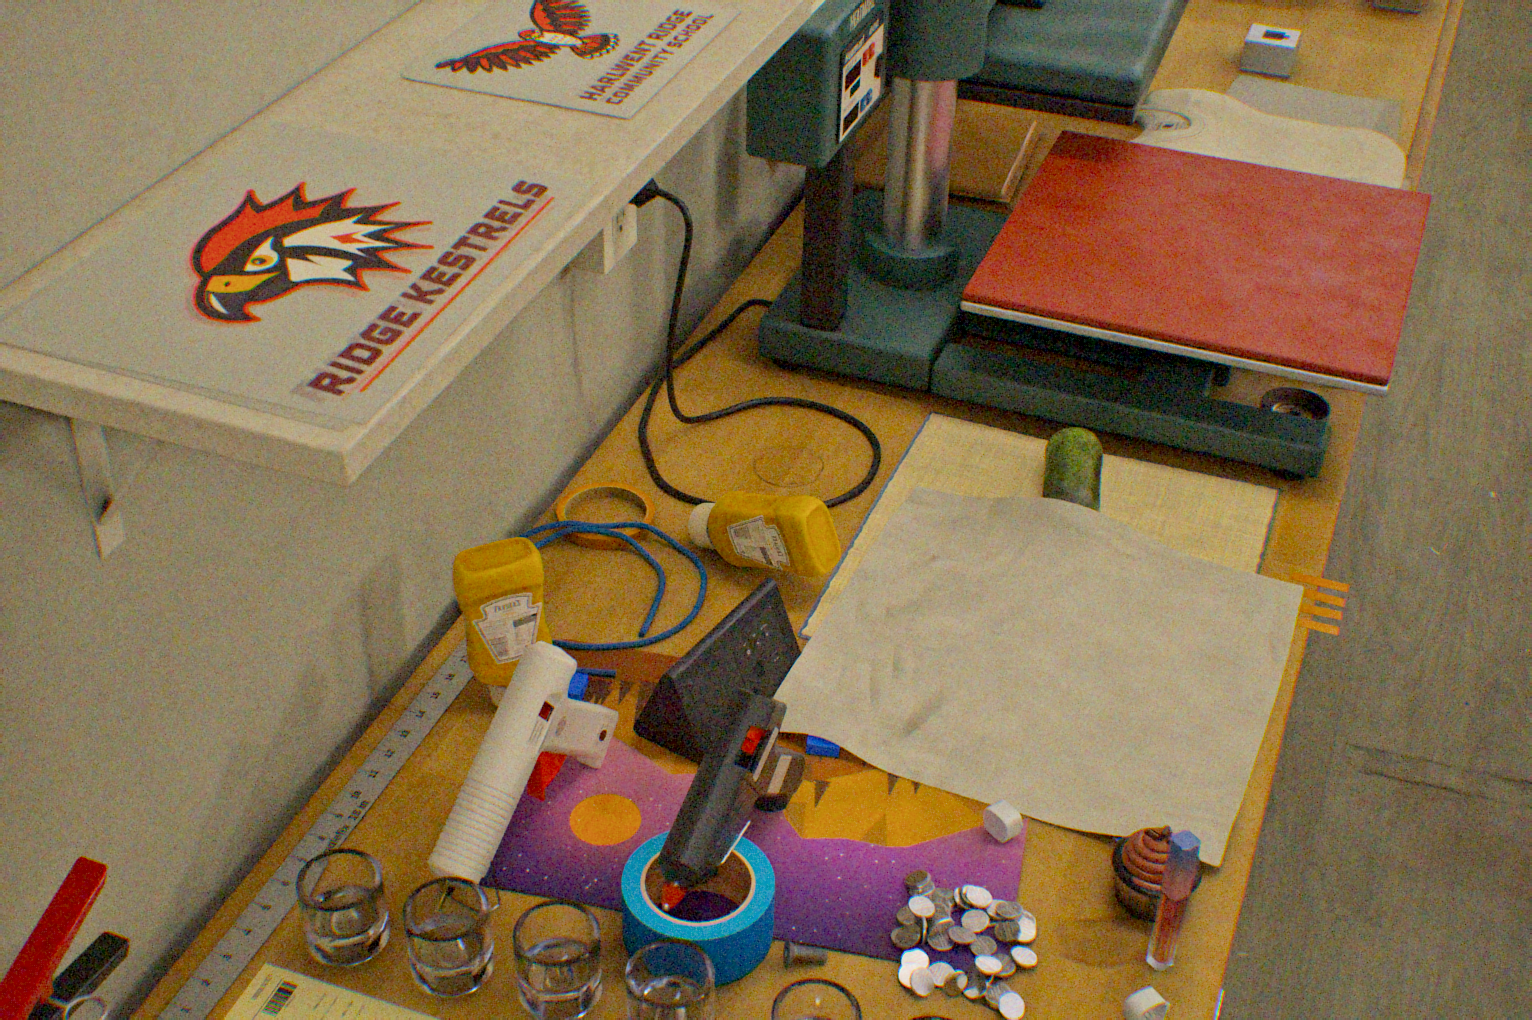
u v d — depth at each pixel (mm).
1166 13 2158
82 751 1251
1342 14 2850
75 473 1178
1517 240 4038
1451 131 4472
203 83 1209
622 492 1848
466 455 1690
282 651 1465
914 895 1434
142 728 1310
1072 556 1775
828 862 1468
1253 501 1865
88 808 1272
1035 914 1432
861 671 1649
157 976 1403
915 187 2018
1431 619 3004
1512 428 3451
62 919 1148
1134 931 1420
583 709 1485
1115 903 1442
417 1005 1353
